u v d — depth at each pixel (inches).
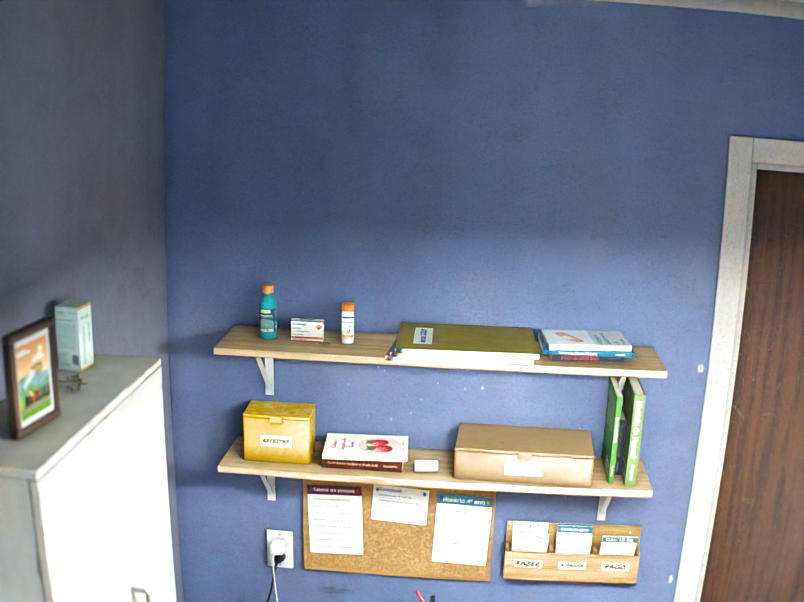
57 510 55.02
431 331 93.59
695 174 91.50
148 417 71.62
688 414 97.31
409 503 101.38
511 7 89.30
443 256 95.64
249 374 100.37
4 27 59.60
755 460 98.91
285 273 97.44
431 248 95.56
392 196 94.66
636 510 100.33
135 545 69.06
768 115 89.42
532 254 94.82
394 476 93.12
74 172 73.69
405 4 90.10
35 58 64.83
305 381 100.00
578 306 95.65
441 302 96.76
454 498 100.80
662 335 95.59
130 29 82.97
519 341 91.08
